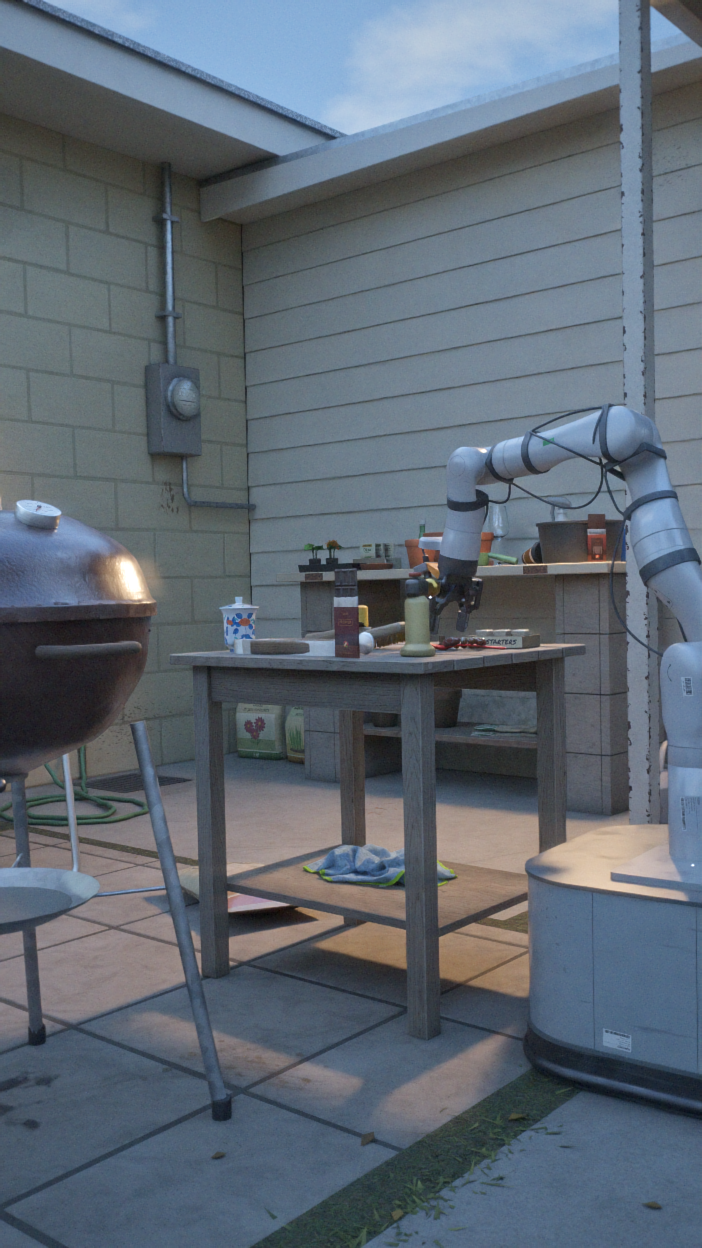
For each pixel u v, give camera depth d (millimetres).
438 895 2082
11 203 4327
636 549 1848
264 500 5232
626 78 2862
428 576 2240
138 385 4799
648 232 2876
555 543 3689
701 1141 1510
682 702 1746
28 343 4390
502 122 4044
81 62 3995
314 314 4986
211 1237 1313
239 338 5241
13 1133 1580
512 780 4325
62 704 1420
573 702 3693
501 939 2393
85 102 4220
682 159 3886
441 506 4603
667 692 1775
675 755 1764
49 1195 1413
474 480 2097
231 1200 1392
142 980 2193
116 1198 1402
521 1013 1977
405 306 4665
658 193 3950
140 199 4795
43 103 4221
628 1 2849
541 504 4307
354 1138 1541
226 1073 1760
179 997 2095
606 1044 1648
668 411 3965
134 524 4789
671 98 3904
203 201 5027
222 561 5174
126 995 2112
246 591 5290
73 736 1474
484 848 3219
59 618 1375
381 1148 1512
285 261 5077
